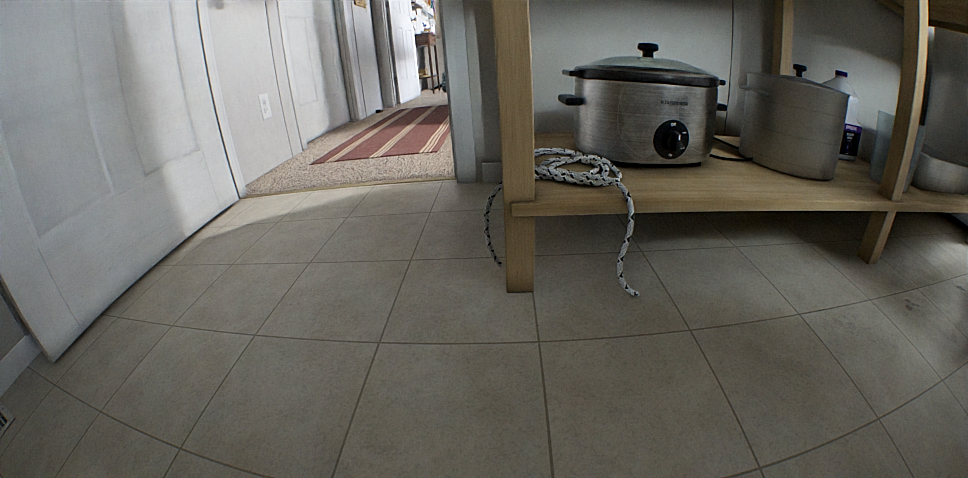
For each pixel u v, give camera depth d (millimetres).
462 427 366
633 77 516
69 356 429
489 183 1052
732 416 321
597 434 339
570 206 486
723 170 582
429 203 948
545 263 648
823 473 219
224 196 1058
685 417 336
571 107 944
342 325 532
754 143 612
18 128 309
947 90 478
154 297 623
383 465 326
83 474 236
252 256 762
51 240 418
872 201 429
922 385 233
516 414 376
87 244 520
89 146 515
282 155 1629
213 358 464
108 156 575
